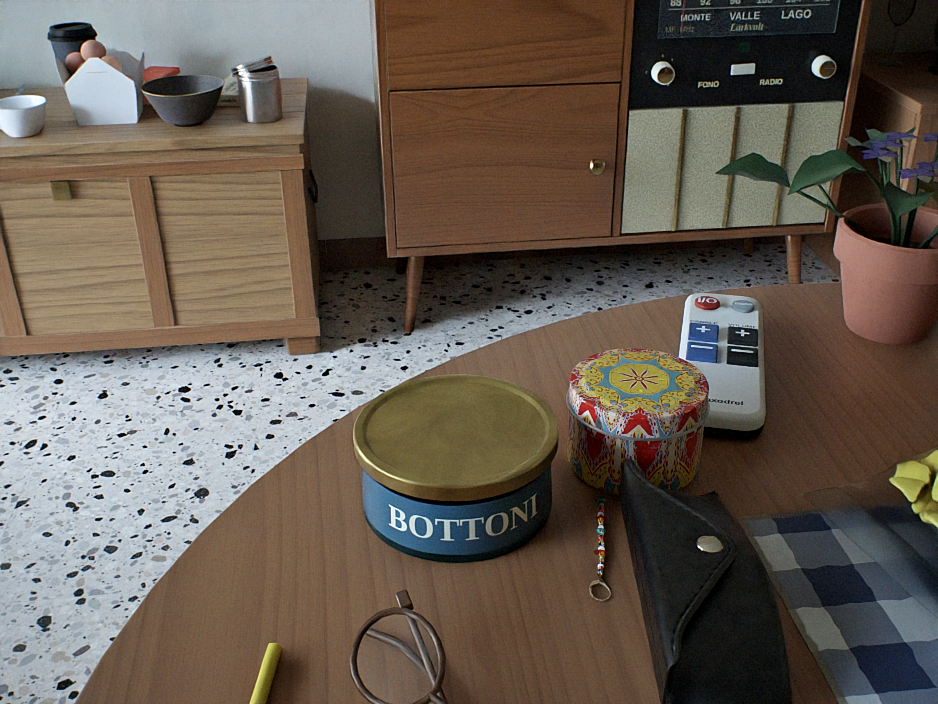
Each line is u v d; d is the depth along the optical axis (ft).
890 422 2.088
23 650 4.899
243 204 6.776
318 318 7.225
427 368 7.216
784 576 1.685
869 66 7.967
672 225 7.421
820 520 1.811
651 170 7.207
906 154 7.324
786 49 6.915
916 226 2.443
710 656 1.443
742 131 7.152
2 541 5.602
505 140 6.951
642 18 6.694
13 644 4.933
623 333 2.429
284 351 7.442
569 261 8.796
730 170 2.418
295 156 6.642
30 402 6.852
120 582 5.310
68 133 6.577
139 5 7.517
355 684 1.441
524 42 6.653
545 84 6.870
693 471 1.898
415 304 7.590
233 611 1.625
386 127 6.808
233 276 7.013
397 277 8.534
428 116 6.805
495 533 1.707
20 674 4.767
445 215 7.158
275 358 7.353
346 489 1.902
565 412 2.128
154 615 1.618
